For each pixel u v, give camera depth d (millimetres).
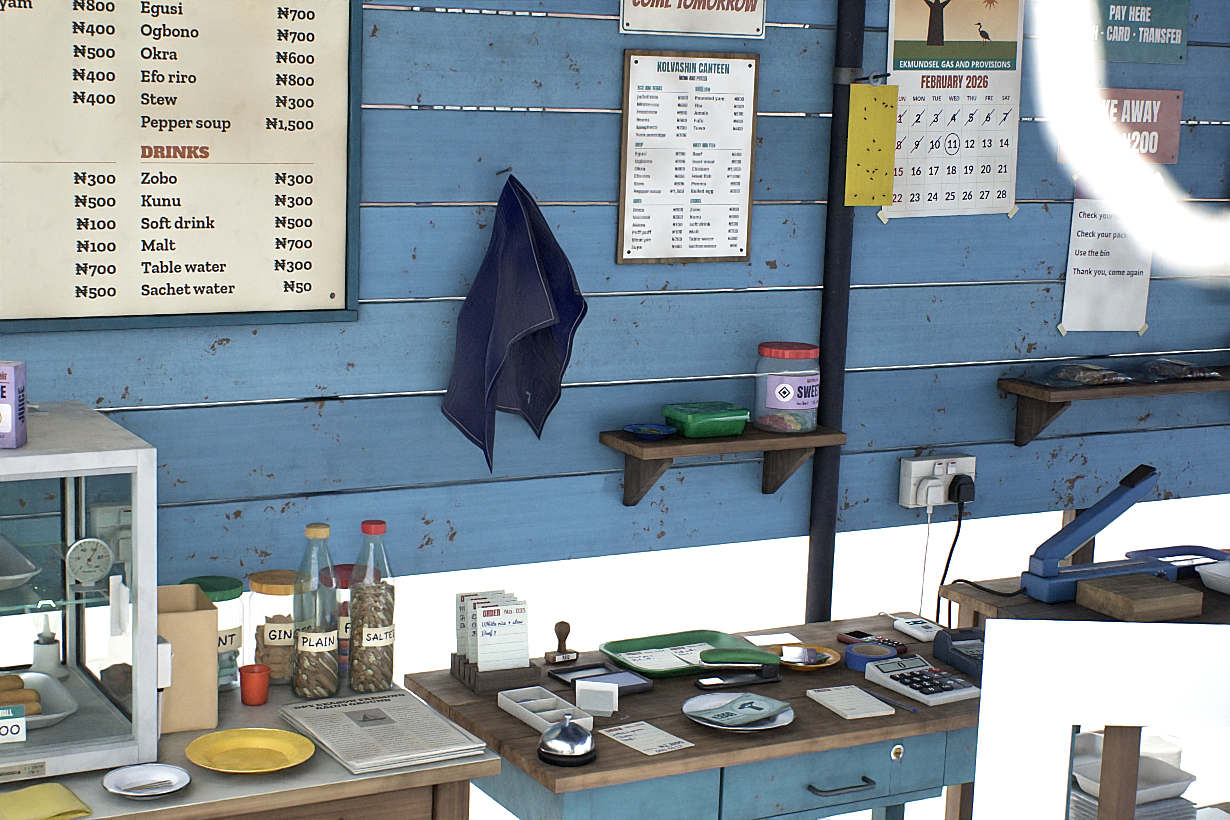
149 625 2678
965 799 3852
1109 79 3884
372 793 2726
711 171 3480
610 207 3406
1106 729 3491
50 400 3007
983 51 3724
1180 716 2208
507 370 3297
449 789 2816
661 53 3396
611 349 3453
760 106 3517
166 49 2989
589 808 2925
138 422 3076
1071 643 2456
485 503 3386
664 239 3457
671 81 3413
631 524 3531
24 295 2949
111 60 2953
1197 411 4138
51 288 2966
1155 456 4104
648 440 3402
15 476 2561
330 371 3213
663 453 3358
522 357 3365
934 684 3291
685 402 3541
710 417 3419
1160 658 2408
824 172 3604
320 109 3119
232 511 3173
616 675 3285
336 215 3159
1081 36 229
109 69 2954
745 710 3132
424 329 3280
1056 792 2216
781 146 3551
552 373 3354
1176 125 3978
